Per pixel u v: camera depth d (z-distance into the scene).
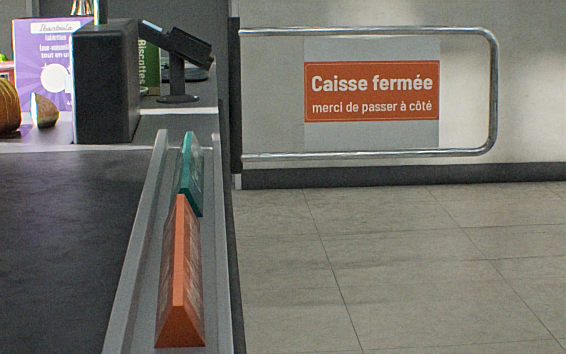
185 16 5.166
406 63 2.801
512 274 3.826
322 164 5.208
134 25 1.906
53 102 2.086
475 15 5.096
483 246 4.188
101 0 1.824
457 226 4.490
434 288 3.694
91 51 1.706
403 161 5.231
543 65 5.171
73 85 1.717
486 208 4.782
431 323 3.353
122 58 1.713
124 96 1.727
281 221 4.615
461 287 3.697
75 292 0.999
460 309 3.474
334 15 5.054
